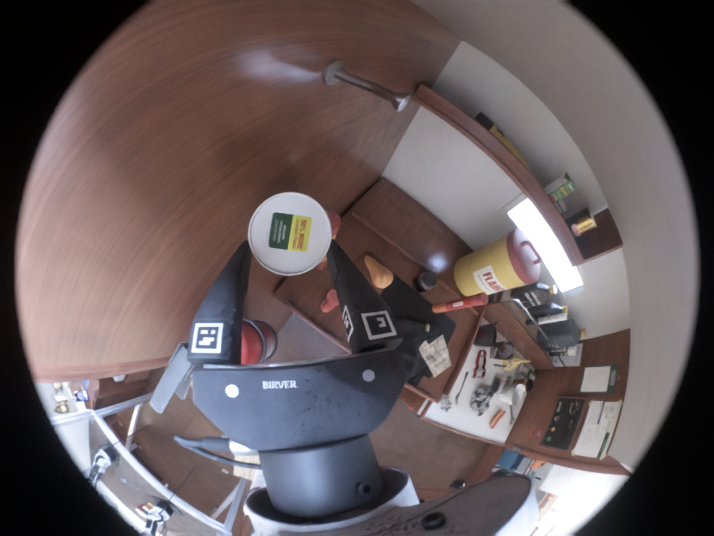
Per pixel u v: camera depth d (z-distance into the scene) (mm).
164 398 117
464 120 321
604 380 314
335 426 60
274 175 219
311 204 143
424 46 185
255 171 182
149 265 113
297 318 1426
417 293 663
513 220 584
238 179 167
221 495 638
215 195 152
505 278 505
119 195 55
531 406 693
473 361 746
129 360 108
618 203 104
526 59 62
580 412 343
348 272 134
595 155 107
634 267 107
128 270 89
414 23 115
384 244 692
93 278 51
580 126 89
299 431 55
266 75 93
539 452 400
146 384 831
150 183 77
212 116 88
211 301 90
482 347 779
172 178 94
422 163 655
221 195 160
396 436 1295
